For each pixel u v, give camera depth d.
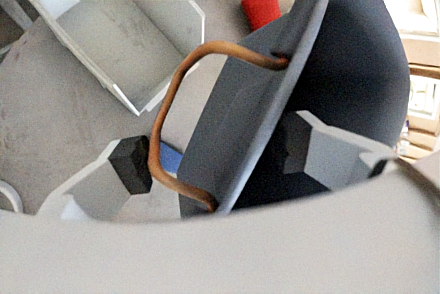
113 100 0.242
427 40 0.924
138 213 0.309
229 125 0.095
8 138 0.140
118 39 0.213
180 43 0.251
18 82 0.133
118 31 0.208
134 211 0.304
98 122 0.236
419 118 2.105
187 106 0.319
